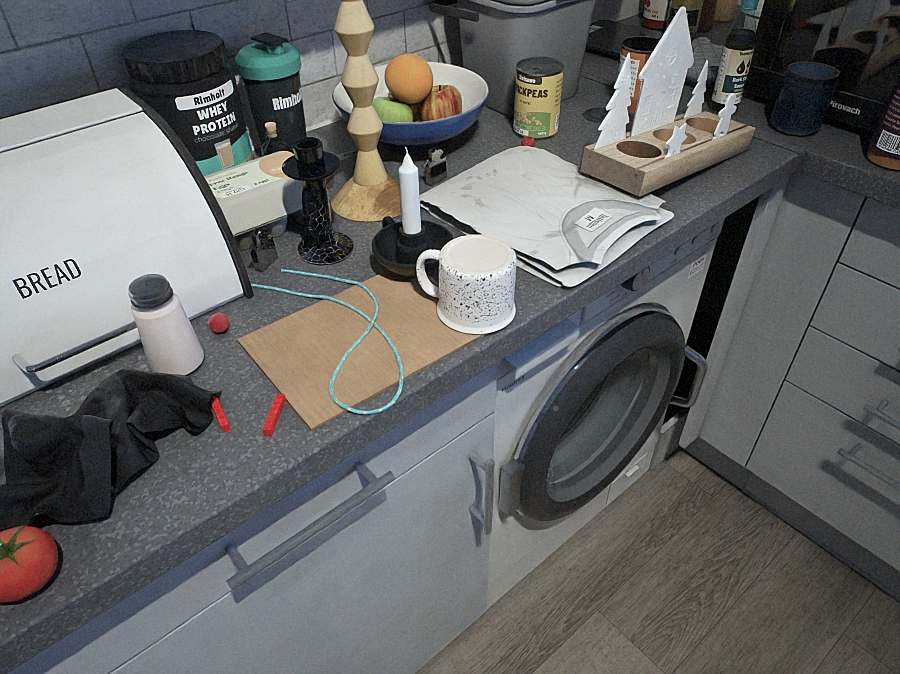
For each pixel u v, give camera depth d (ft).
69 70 2.892
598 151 3.049
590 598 4.811
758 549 5.070
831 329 3.986
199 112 2.865
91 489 1.879
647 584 4.880
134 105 2.612
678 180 3.291
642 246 2.875
